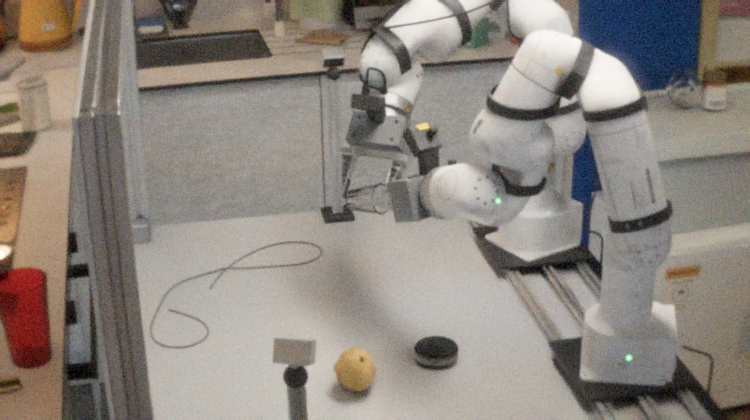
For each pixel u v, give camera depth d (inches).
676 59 125.87
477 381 70.32
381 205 71.12
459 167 65.11
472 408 67.60
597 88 59.01
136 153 88.24
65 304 73.70
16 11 135.78
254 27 137.04
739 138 112.18
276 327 76.99
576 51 61.50
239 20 140.43
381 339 75.30
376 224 91.90
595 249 128.18
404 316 78.07
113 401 47.44
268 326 77.13
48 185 92.43
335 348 74.35
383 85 74.99
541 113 62.57
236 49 136.99
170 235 90.71
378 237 89.67
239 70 120.62
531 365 71.86
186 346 74.56
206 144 120.89
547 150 64.35
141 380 47.26
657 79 126.32
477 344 74.43
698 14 124.32
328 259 86.30
